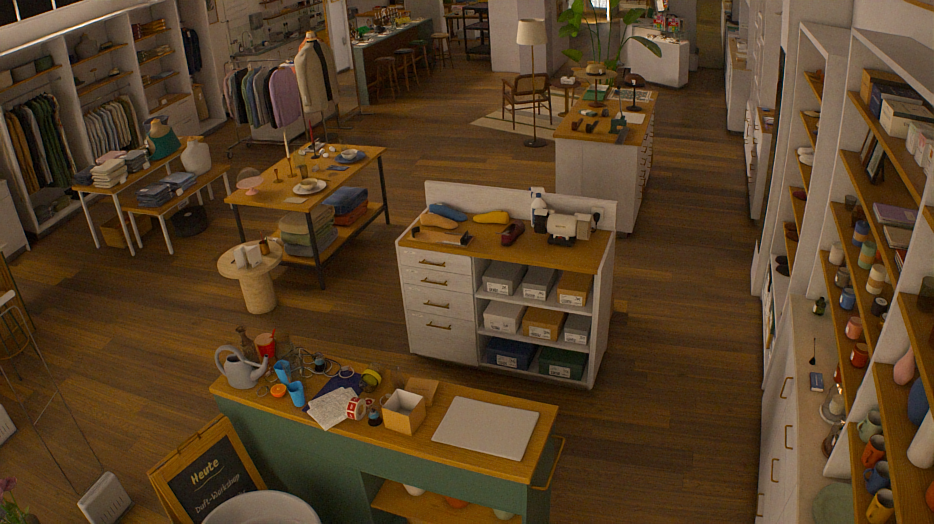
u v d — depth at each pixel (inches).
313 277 205.71
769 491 102.51
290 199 187.63
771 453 110.07
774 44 208.96
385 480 112.01
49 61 244.71
